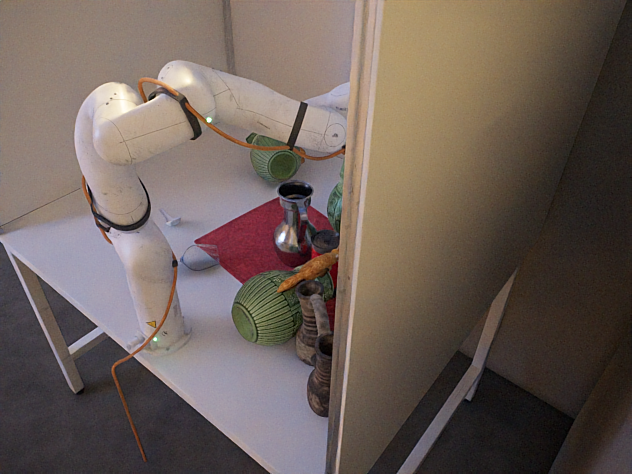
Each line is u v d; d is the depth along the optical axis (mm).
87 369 2088
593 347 1745
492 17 544
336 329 612
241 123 901
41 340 2199
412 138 508
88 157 870
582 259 1621
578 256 1625
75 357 1900
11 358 2124
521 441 1876
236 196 1662
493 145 744
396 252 604
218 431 1887
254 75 1937
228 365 1152
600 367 1765
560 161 1268
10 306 2346
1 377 2052
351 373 654
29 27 1367
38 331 2236
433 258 735
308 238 1337
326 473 830
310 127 894
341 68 1665
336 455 777
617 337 1668
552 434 1899
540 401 2006
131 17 1584
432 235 688
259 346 1194
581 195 1527
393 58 414
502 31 585
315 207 1623
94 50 1534
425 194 602
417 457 1595
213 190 1687
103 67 1578
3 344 2179
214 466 1786
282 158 1620
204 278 1366
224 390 1102
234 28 1885
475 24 516
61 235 1496
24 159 1500
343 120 925
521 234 1250
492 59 596
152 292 1067
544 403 1999
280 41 1775
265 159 1617
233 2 1826
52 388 2017
